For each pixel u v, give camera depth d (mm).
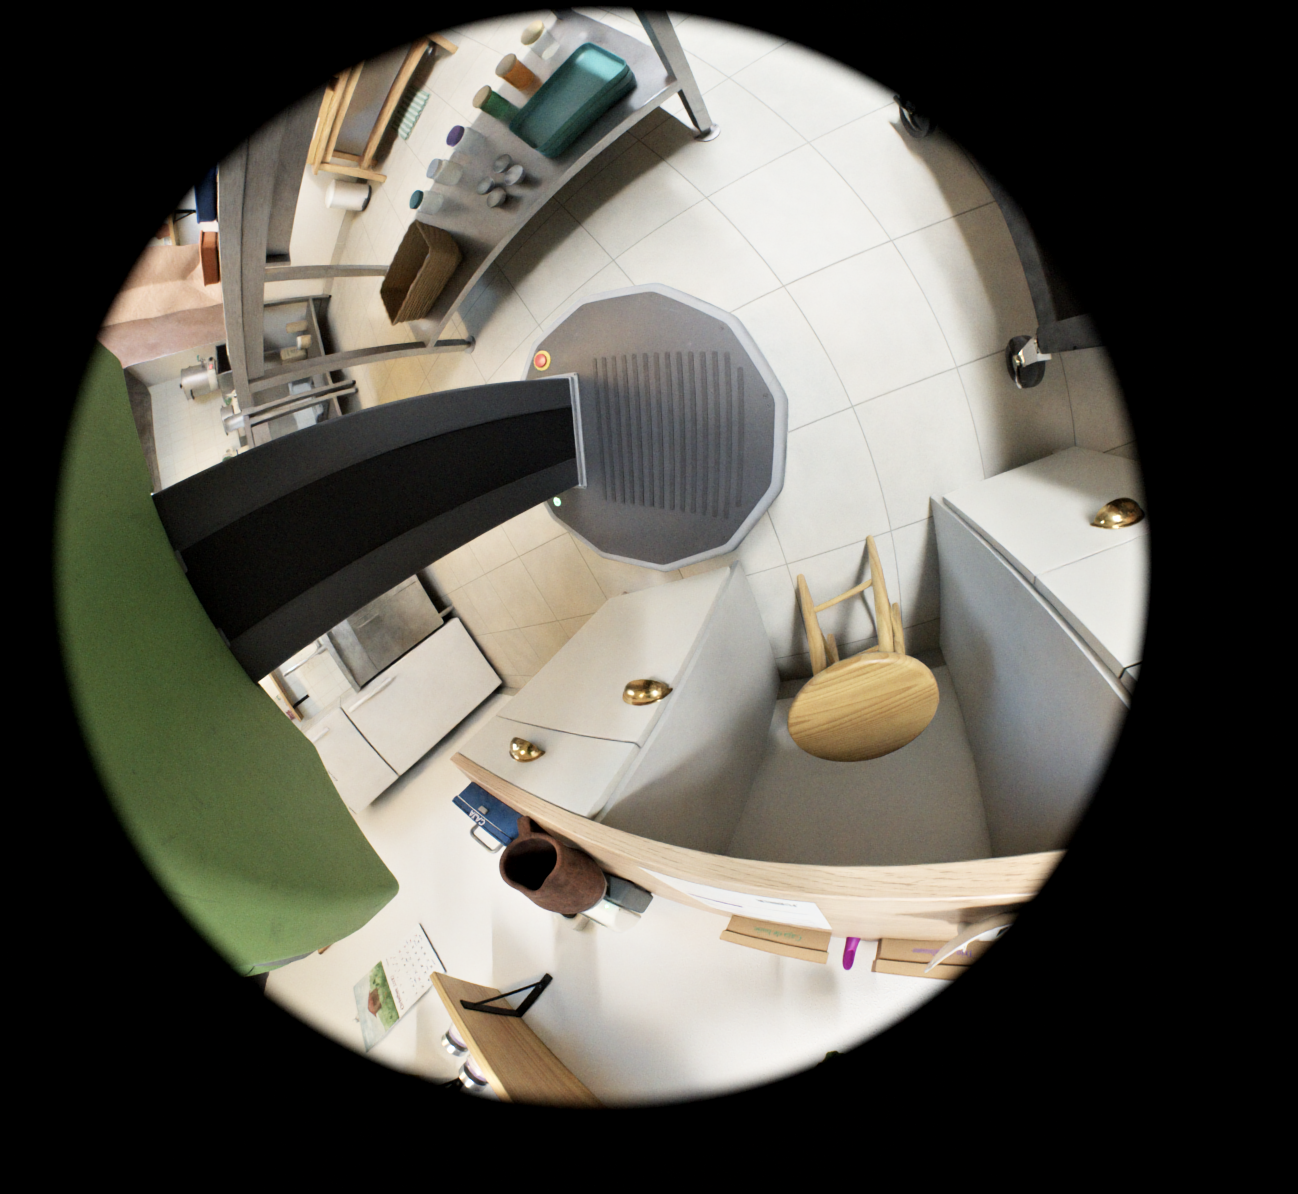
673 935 348
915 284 284
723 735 589
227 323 212
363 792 1127
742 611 805
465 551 1627
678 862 209
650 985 241
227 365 1048
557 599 1387
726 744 592
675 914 402
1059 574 114
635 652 685
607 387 588
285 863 61
